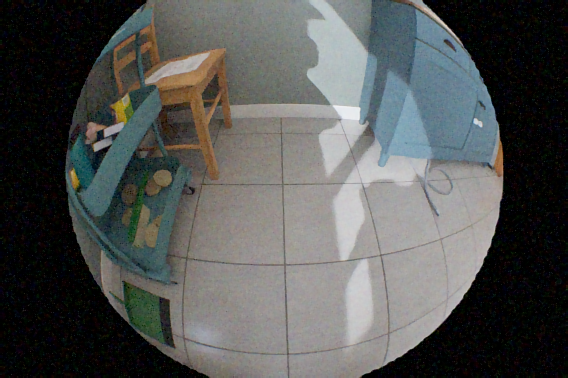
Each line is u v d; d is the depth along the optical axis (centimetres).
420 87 60.0
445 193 81.8
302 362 38.4
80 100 29.4
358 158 98.8
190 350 36.5
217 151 100.4
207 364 32.7
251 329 47.9
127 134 35.1
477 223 66.7
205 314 49.8
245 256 65.9
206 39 83.9
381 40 71.7
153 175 72.4
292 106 115.6
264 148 102.1
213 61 67.8
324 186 86.9
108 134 32.6
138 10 38.7
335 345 43.0
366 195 83.9
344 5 71.1
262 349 42.5
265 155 98.8
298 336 46.6
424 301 48.0
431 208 77.9
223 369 32.5
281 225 74.6
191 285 56.5
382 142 87.8
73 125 28.5
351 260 65.1
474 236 61.7
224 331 46.2
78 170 23.1
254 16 77.4
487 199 76.8
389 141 81.4
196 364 30.5
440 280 52.5
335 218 76.6
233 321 49.4
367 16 74.2
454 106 63.8
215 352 38.9
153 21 59.2
